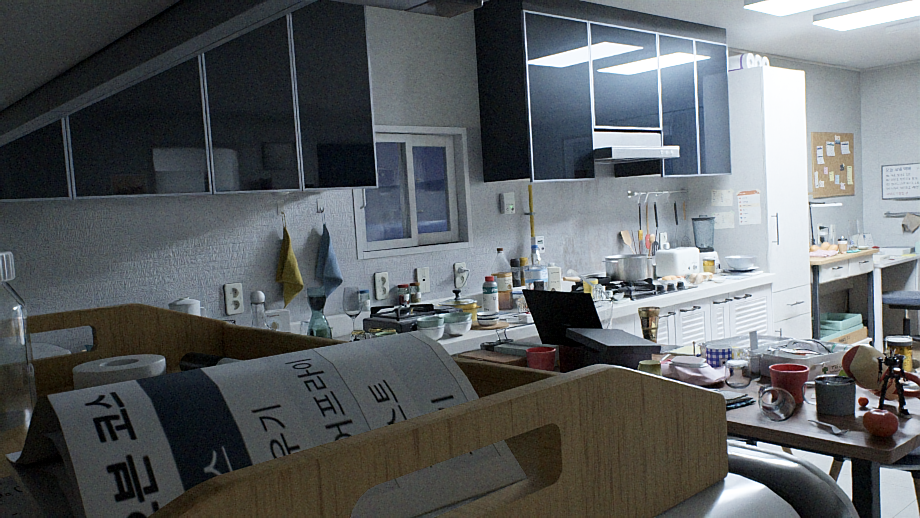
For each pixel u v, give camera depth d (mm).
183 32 409
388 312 3432
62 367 570
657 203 4981
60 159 2369
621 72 4167
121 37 478
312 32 2932
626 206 4769
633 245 4822
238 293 3107
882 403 2038
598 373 268
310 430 272
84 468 232
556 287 3920
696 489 312
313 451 197
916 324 6449
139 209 2858
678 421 302
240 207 3117
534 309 3158
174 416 258
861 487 1912
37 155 2327
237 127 2742
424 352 324
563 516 256
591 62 4001
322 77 2964
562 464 255
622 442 277
